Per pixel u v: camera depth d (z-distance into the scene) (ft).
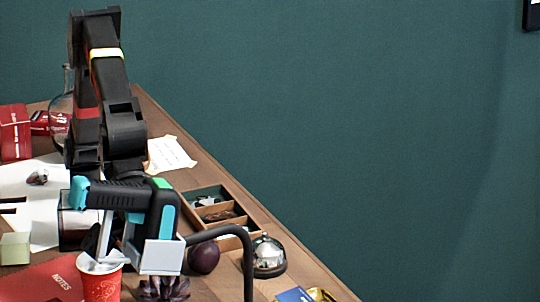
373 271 11.939
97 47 7.135
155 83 10.275
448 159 11.951
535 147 12.419
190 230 8.086
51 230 8.081
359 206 11.627
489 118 12.033
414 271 12.176
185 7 10.193
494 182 12.308
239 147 10.832
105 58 7.089
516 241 12.684
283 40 10.713
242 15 10.458
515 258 12.749
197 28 10.301
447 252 12.299
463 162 12.048
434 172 11.919
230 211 8.214
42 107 9.755
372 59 11.198
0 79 9.652
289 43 10.750
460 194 12.152
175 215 6.416
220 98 10.599
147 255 6.378
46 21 9.682
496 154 12.211
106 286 6.931
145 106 9.774
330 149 11.281
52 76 9.841
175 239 6.471
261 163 10.986
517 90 12.089
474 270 12.537
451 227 12.226
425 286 12.300
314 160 11.237
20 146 8.918
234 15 10.423
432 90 11.614
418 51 11.406
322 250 11.582
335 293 7.436
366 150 11.471
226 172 8.798
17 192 8.532
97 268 7.119
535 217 12.706
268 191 11.108
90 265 7.097
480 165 12.159
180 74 10.356
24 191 8.545
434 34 11.431
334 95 11.126
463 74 11.725
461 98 11.800
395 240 11.949
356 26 11.014
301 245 7.923
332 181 11.398
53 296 7.322
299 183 11.237
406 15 11.225
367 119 11.371
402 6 11.176
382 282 12.031
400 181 11.762
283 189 11.176
